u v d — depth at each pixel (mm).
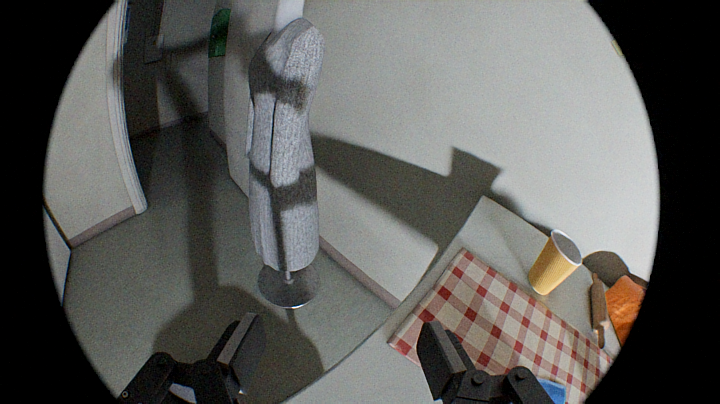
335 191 989
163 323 625
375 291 1038
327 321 890
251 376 64
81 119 442
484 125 473
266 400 522
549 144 357
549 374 124
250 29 831
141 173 1539
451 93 503
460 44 421
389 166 741
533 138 386
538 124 363
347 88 742
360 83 695
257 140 550
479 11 332
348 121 796
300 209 633
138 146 2047
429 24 447
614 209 230
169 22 1636
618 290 163
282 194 512
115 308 517
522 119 391
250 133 682
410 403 139
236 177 1585
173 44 1974
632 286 128
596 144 246
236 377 52
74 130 416
